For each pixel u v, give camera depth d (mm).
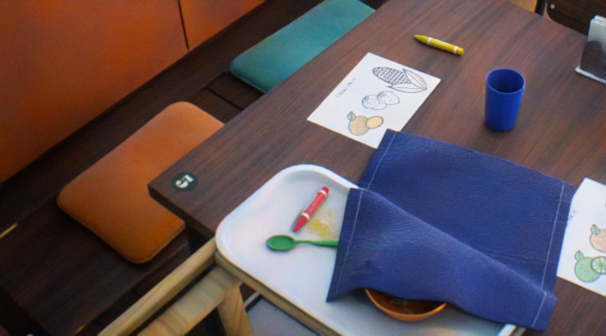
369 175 1546
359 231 1386
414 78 1756
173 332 1259
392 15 1907
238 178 1530
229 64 2184
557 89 1754
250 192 1507
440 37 1859
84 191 1808
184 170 1534
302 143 1606
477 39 1860
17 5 1684
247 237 1379
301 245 1375
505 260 1422
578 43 1867
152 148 1921
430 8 1932
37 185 1861
